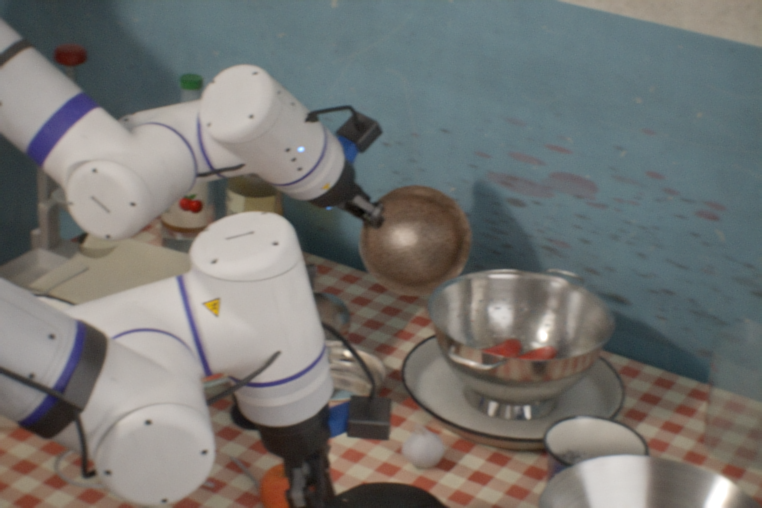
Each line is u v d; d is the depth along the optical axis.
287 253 1.409
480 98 2.191
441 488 1.851
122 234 1.754
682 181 2.077
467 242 2.095
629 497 1.393
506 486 1.864
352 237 2.394
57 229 2.324
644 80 2.054
